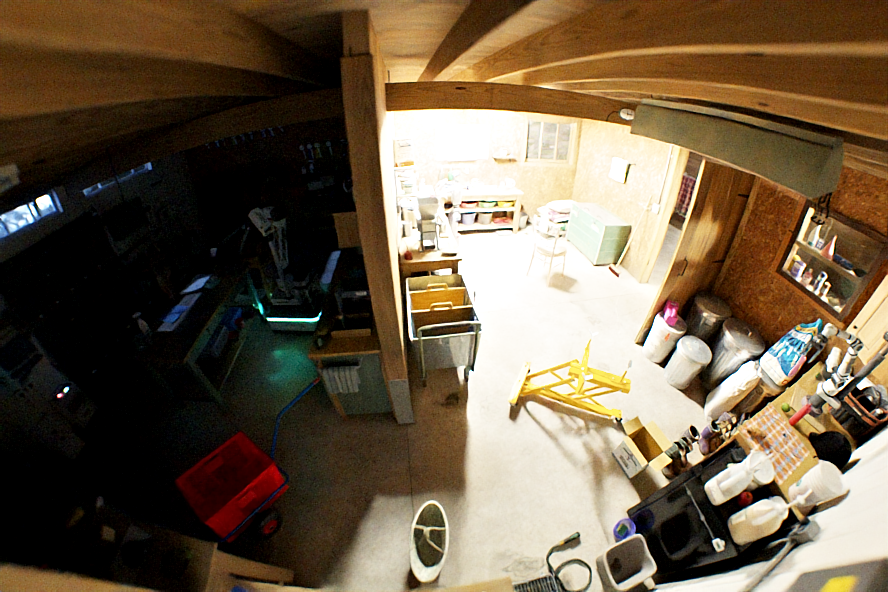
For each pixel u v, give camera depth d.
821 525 0.356
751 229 1.909
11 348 0.876
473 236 5.123
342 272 2.518
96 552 0.455
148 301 2.789
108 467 1.342
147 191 3.044
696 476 0.929
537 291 3.687
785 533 0.500
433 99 2.015
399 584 1.175
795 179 0.595
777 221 1.591
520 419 2.184
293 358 2.756
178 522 1.215
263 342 2.933
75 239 1.796
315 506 1.572
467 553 1.346
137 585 0.434
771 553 0.451
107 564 0.440
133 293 2.788
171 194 3.624
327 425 2.143
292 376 2.558
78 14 0.133
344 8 0.730
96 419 1.684
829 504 0.416
